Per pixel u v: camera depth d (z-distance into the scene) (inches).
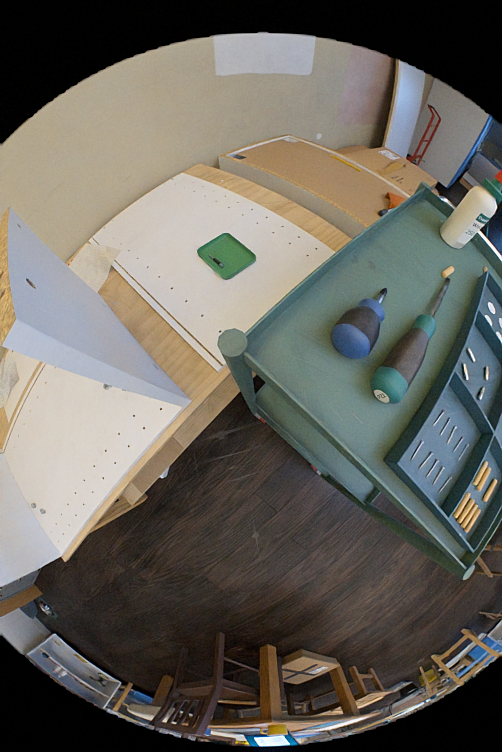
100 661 24.88
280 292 18.24
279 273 18.51
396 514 38.38
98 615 32.03
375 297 8.45
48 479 15.66
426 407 7.28
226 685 16.52
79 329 6.57
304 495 39.14
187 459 39.86
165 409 16.85
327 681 28.11
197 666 30.16
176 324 17.79
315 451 21.06
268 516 38.54
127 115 8.29
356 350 7.07
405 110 17.83
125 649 29.54
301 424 21.40
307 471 39.77
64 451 16.16
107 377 7.31
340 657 31.14
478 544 5.91
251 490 39.23
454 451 7.37
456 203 54.33
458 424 7.58
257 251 18.84
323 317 8.27
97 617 31.78
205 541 37.63
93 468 16.05
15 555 8.26
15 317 2.82
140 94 5.85
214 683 16.27
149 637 31.94
